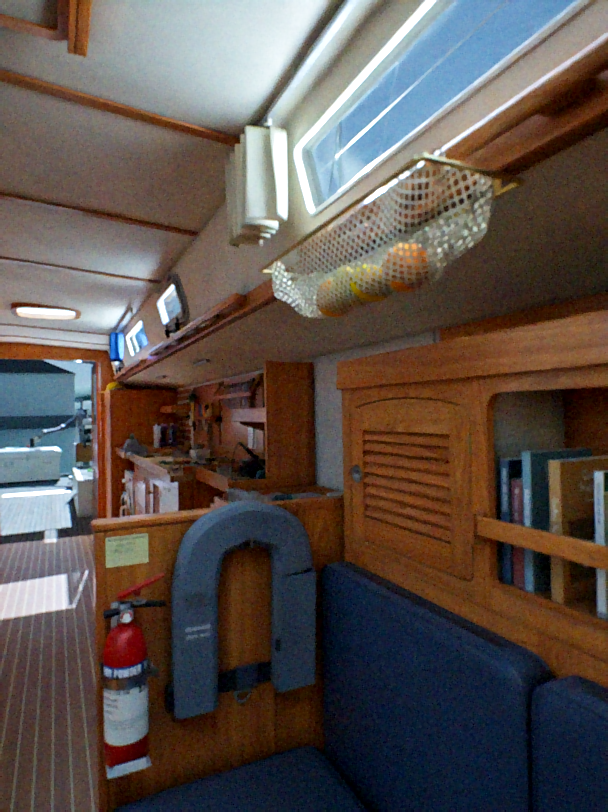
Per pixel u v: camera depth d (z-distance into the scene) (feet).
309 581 4.010
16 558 14.717
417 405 3.441
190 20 3.007
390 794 3.286
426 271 2.589
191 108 3.851
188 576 3.604
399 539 3.640
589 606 2.525
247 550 4.001
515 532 2.628
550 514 2.609
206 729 3.835
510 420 3.033
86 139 4.335
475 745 2.632
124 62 3.382
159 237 6.591
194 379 13.220
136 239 6.696
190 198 5.404
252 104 3.775
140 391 16.164
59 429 33.361
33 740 6.424
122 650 3.314
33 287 9.408
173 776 3.724
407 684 3.137
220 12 2.940
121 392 15.918
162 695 3.701
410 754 3.099
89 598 11.382
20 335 15.131
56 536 17.324
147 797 3.577
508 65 2.284
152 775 3.661
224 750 3.891
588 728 2.080
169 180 5.018
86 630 9.688
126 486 15.419
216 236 5.937
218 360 9.519
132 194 5.361
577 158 2.282
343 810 3.413
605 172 2.349
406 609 3.176
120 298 10.008
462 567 3.076
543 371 2.548
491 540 2.893
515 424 3.050
